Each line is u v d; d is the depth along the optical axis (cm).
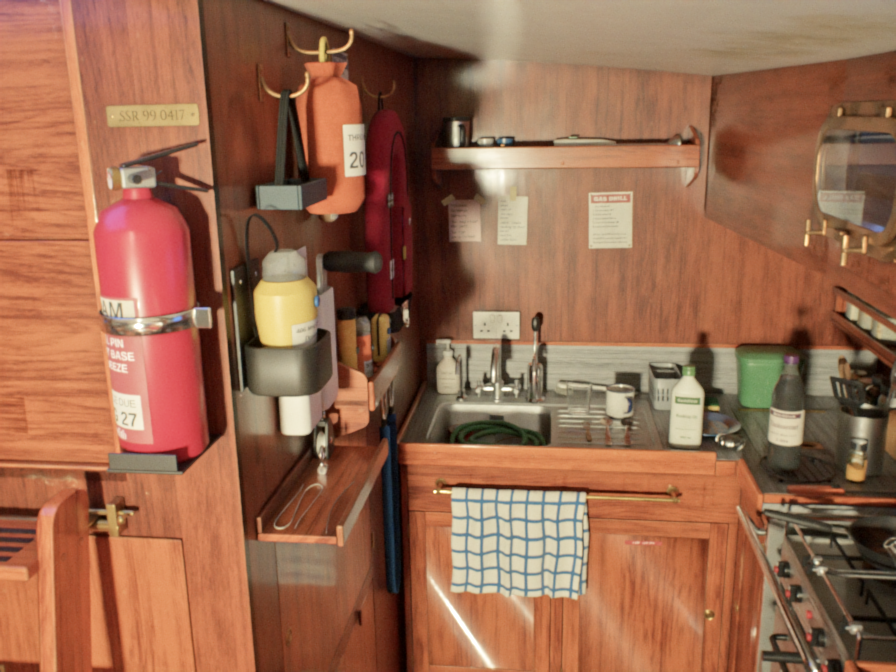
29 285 113.8
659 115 249.1
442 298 271.1
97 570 122.7
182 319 100.9
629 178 254.7
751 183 208.8
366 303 192.7
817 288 256.2
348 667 182.4
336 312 155.5
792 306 258.4
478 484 228.6
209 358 112.0
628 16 120.0
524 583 226.0
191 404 104.4
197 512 118.1
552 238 262.0
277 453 132.5
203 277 109.2
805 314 258.5
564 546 222.9
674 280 260.7
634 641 235.2
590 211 258.5
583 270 263.4
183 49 102.1
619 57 205.1
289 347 114.4
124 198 99.3
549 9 118.4
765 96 197.9
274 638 132.3
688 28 129.6
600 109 250.7
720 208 237.1
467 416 263.4
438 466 228.6
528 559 223.8
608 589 232.1
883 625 155.6
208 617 122.3
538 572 224.7
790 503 192.2
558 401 262.2
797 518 174.8
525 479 226.5
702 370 266.6
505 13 126.6
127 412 102.2
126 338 99.5
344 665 178.8
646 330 265.7
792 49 146.8
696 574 227.8
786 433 203.4
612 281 263.1
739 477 211.0
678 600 230.4
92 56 103.7
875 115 137.1
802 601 171.3
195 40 101.7
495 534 225.0
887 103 132.2
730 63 192.2
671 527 224.8
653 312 264.0
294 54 138.3
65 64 105.6
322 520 127.3
